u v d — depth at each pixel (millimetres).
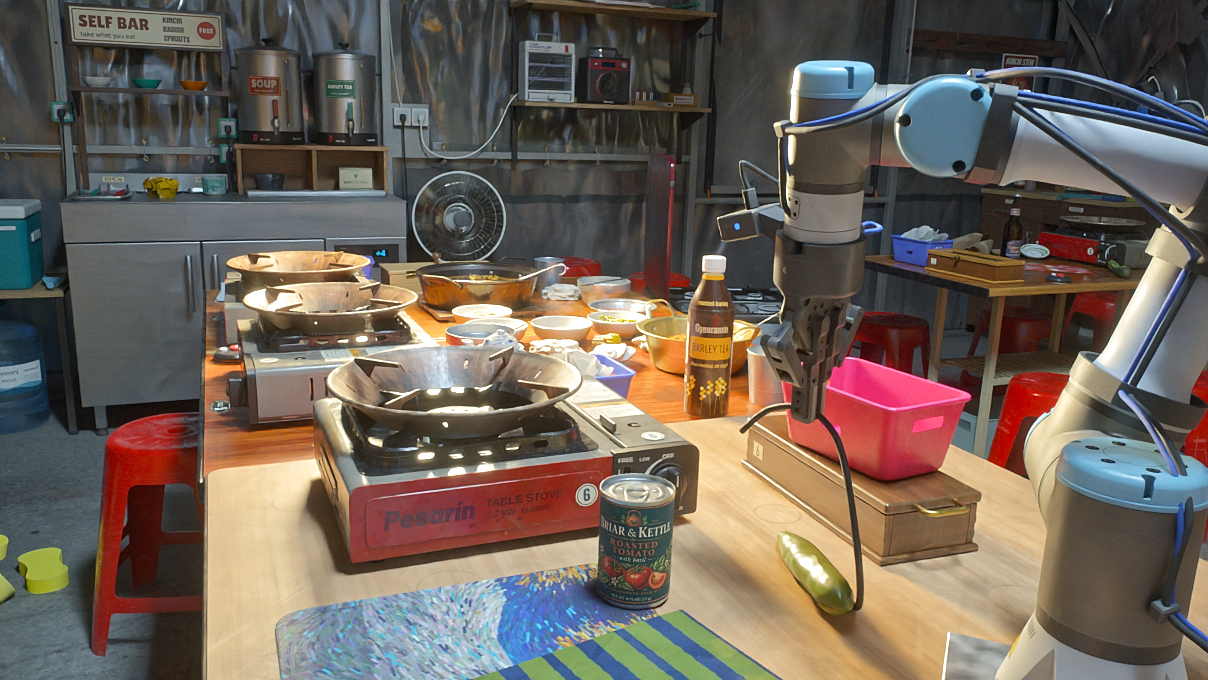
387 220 3557
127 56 3723
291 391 1312
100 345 3281
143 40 3589
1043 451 726
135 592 2332
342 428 1005
